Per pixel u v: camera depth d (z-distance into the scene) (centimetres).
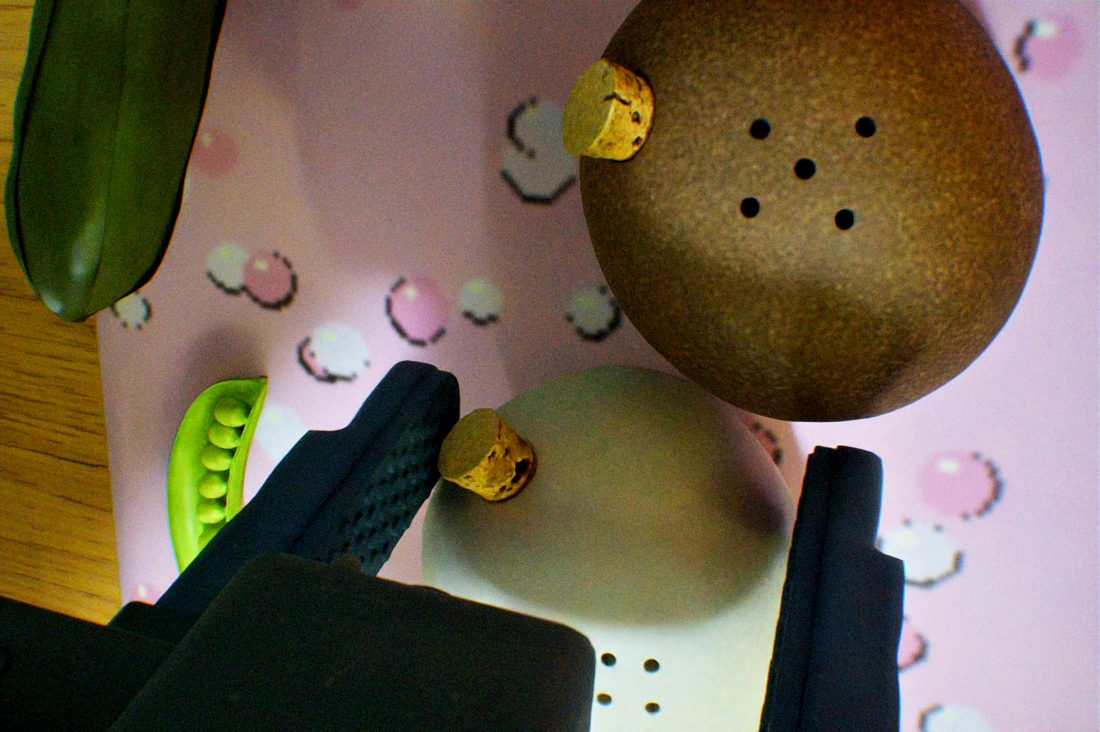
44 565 30.0
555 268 21.6
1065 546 19.4
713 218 14.0
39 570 30.1
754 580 16.9
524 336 22.3
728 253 14.1
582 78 14.8
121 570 28.9
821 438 20.5
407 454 16.9
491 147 21.5
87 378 27.4
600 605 16.3
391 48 21.7
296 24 22.4
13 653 10.9
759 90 13.6
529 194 21.4
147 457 27.4
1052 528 19.4
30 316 27.6
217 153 24.0
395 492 16.7
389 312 23.4
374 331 23.7
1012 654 20.3
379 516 16.3
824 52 13.5
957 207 13.7
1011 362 18.8
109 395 27.3
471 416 17.3
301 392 24.9
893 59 13.5
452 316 22.8
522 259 21.9
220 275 24.9
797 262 13.7
